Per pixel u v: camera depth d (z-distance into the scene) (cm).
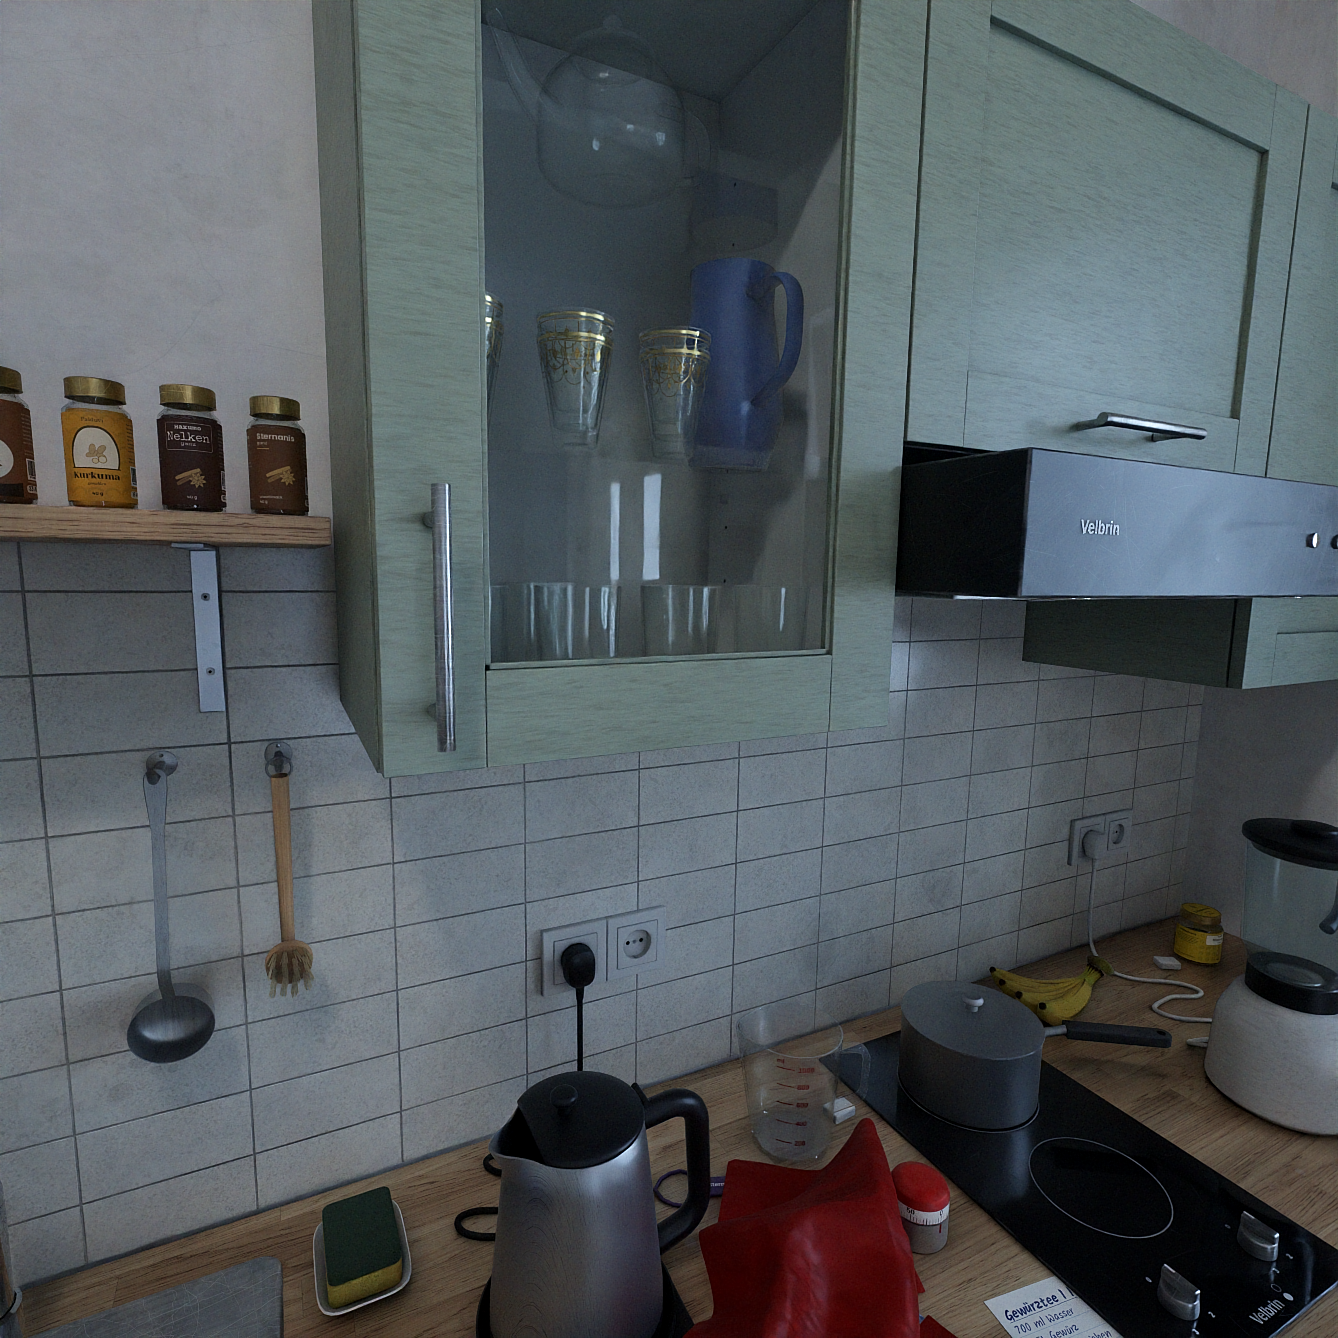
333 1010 84.4
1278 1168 91.5
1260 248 89.5
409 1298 73.5
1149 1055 112.6
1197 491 68.0
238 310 73.0
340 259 59.3
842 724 69.6
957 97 66.6
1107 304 79.9
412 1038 88.9
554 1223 62.4
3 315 65.4
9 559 67.0
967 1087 96.0
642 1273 65.7
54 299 66.7
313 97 73.6
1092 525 62.0
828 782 112.7
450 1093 91.9
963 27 66.0
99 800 72.2
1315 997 96.9
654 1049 104.6
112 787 72.5
